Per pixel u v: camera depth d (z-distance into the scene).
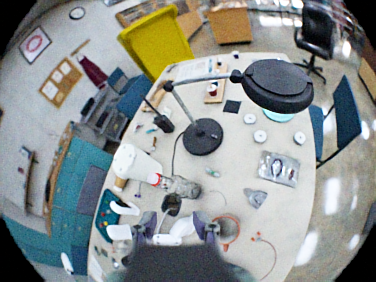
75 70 1.302
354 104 0.185
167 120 0.550
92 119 1.793
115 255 0.369
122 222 0.460
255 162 0.389
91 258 0.375
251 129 0.451
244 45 2.089
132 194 0.518
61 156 1.011
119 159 0.397
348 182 0.443
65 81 1.196
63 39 0.862
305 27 0.740
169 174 0.498
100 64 1.703
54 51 0.816
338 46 0.956
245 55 0.699
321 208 0.542
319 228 0.453
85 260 0.418
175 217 0.399
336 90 0.349
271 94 0.145
